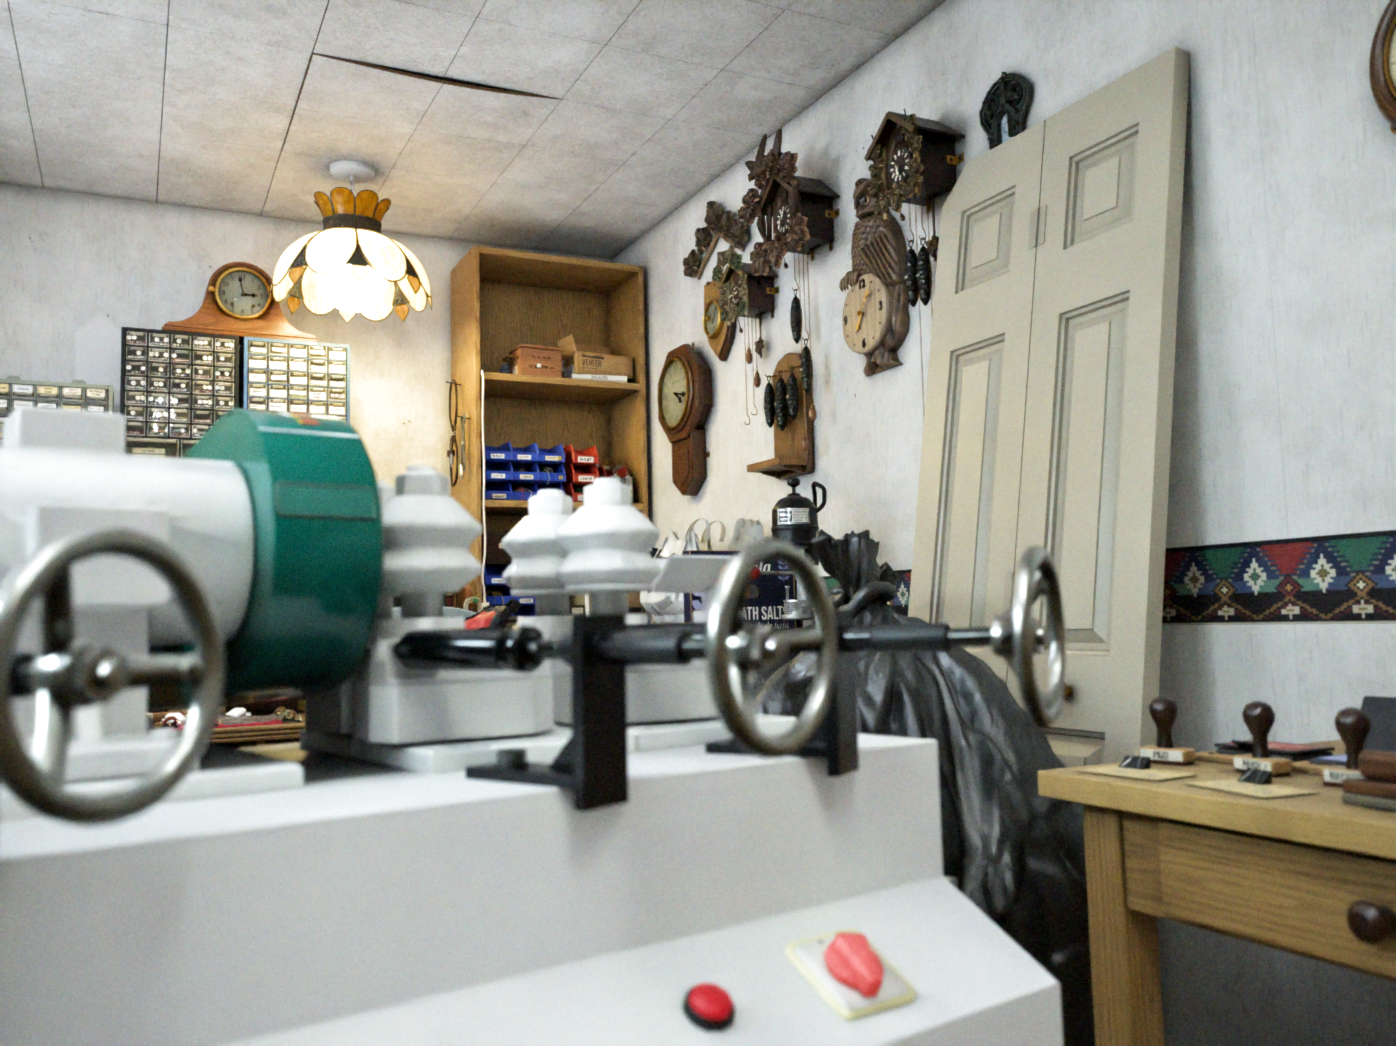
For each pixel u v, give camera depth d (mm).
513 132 3133
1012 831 1438
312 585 799
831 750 839
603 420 4153
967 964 835
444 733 857
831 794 867
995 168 2308
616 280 4034
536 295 4082
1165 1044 1947
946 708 1527
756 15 2564
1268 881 1058
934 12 2561
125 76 2776
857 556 1622
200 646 536
